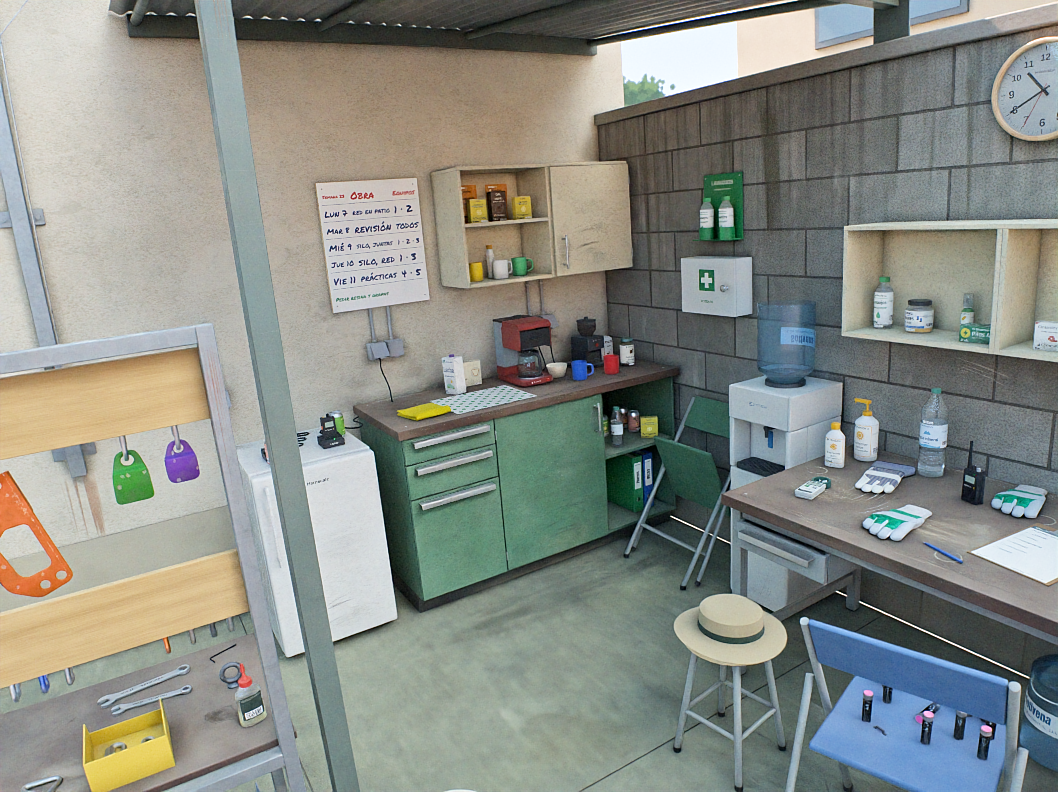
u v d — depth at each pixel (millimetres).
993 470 2450
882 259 2641
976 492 2199
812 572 2208
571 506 3529
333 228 3268
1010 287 2107
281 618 2858
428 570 3161
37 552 2867
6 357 1053
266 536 2769
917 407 2656
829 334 2931
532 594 3344
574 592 3332
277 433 1541
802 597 2801
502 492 3298
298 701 2687
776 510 2309
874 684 1860
